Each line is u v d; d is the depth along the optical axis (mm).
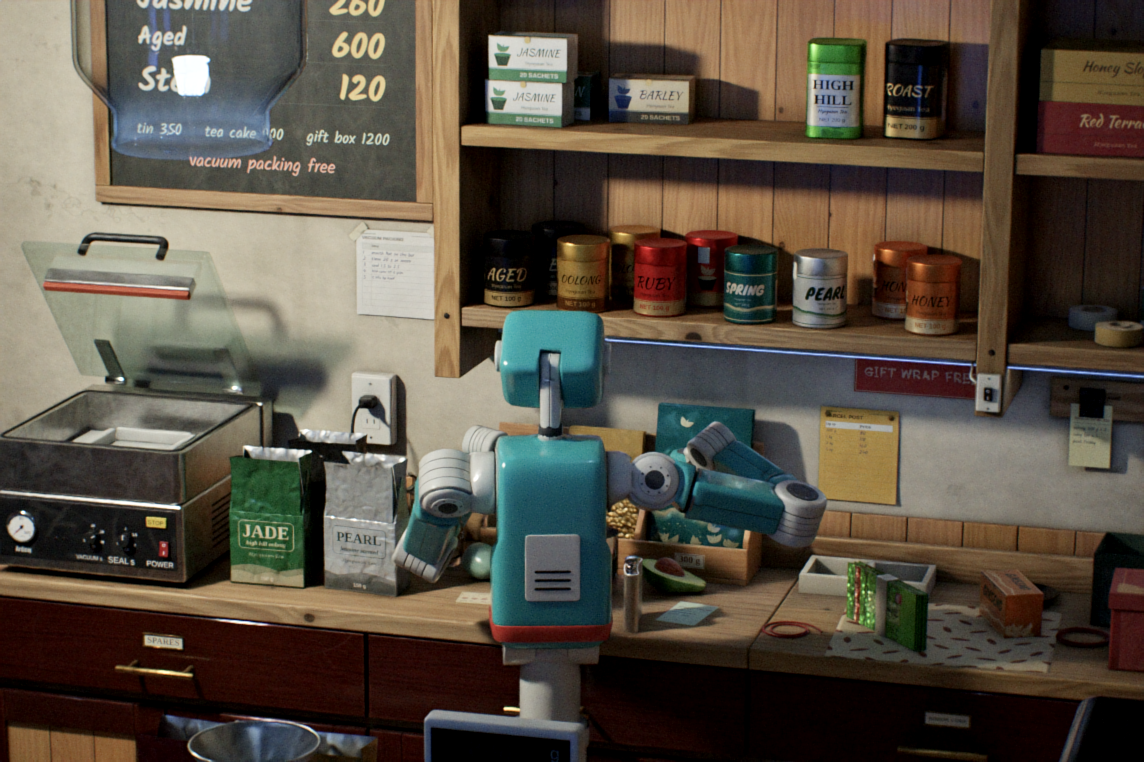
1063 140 4473
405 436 5108
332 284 5080
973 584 4856
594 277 4726
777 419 4917
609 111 4757
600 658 4605
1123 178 4439
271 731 3306
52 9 5104
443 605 4732
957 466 4851
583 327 4325
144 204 5142
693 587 4784
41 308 5244
